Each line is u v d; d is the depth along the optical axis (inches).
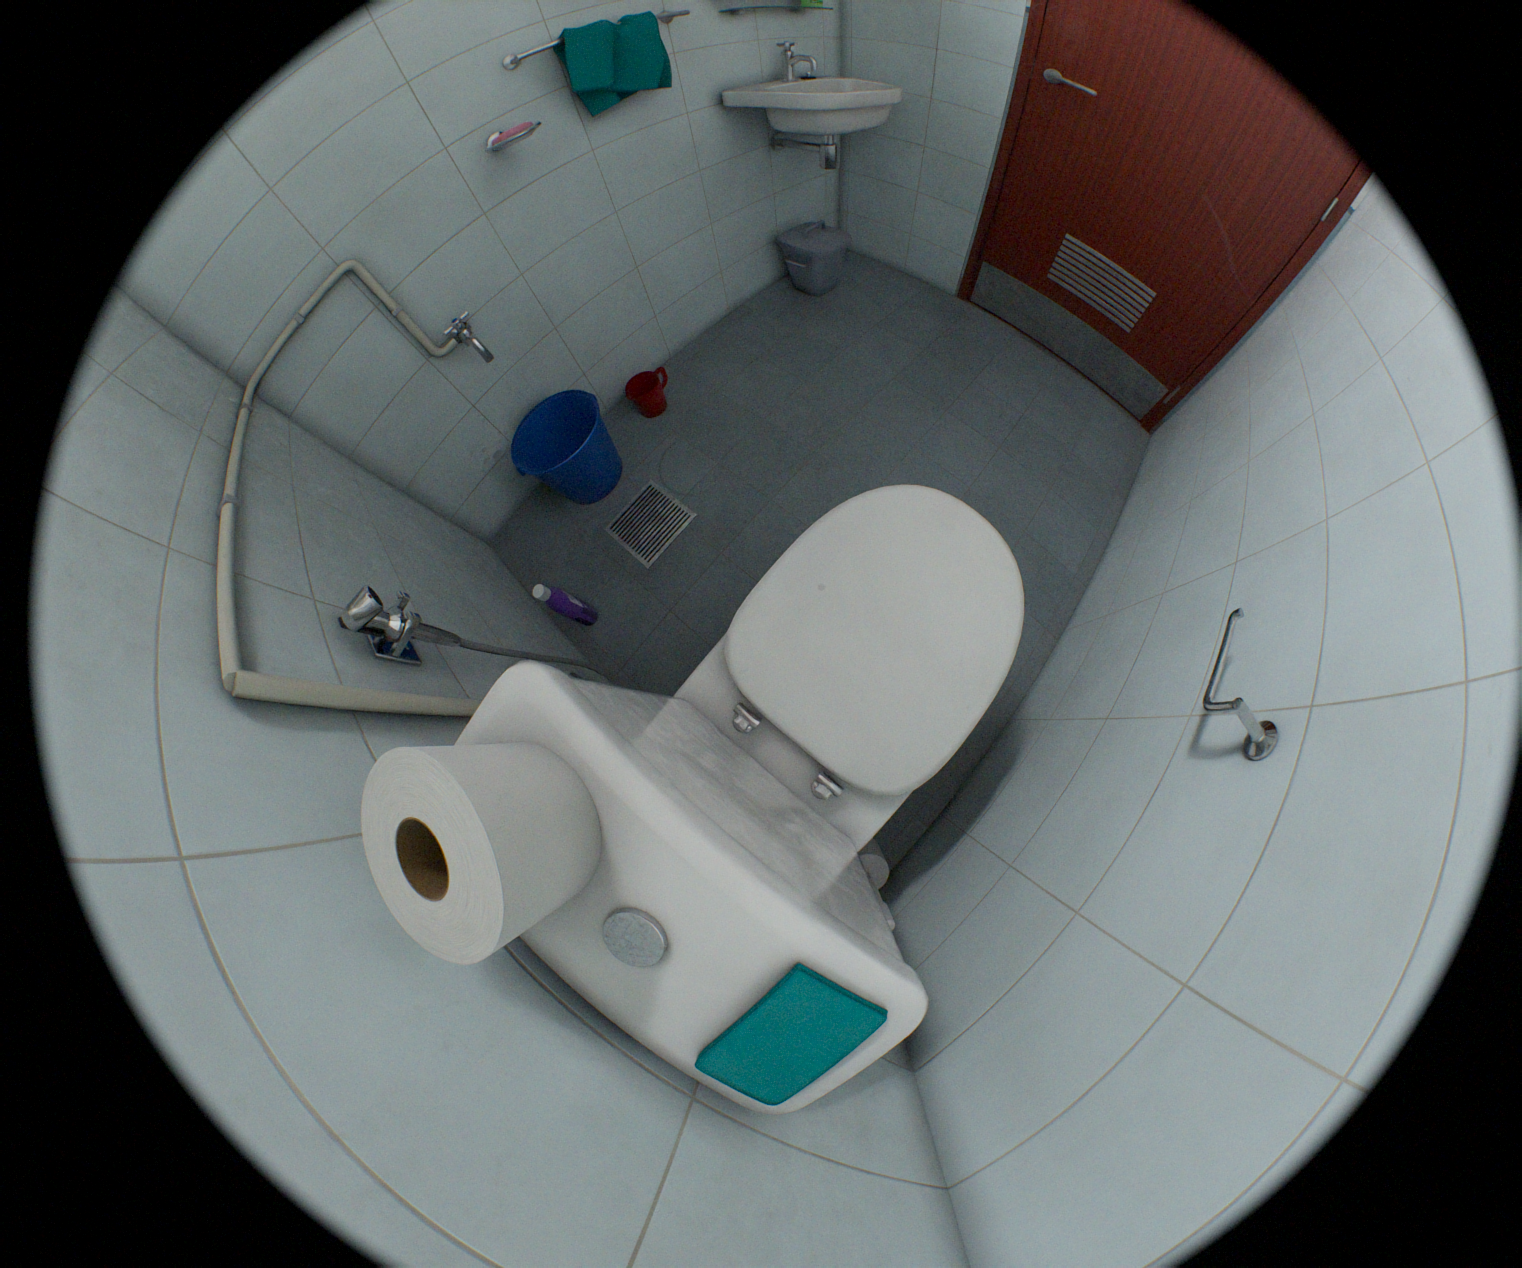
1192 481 26.19
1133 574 30.58
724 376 48.40
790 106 19.01
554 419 40.54
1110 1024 7.55
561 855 7.10
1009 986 13.61
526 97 10.34
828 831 19.56
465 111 8.23
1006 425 44.67
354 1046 2.38
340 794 7.23
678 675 41.39
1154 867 11.63
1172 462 32.30
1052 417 44.66
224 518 6.24
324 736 7.96
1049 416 44.71
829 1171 5.56
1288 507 12.14
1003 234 35.05
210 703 4.04
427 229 15.12
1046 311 41.30
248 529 8.22
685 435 46.86
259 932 2.33
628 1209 2.52
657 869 8.68
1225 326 21.69
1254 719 9.53
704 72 16.11
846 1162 6.10
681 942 8.27
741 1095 7.11
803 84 19.88
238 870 2.73
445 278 19.98
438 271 18.95
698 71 15.73
